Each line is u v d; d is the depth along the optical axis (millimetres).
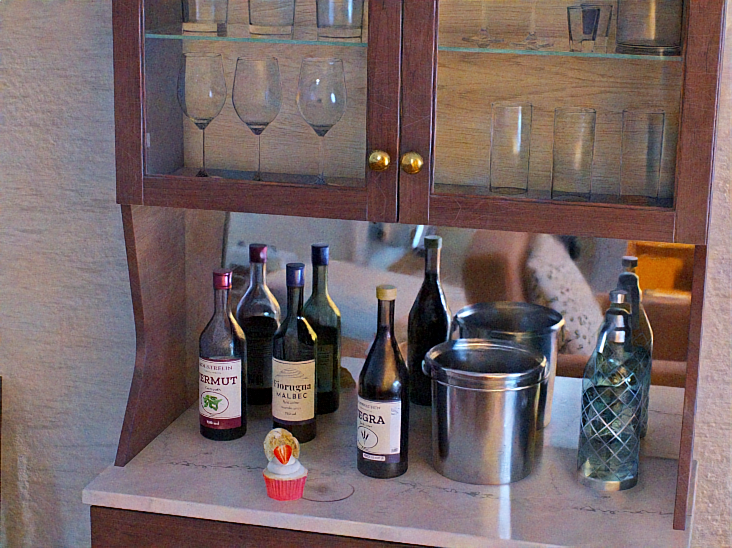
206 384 2523
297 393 2511
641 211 2154
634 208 2159
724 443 2496
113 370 2740
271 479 2292
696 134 2109
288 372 2503
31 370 2782
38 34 2620
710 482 2518
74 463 2807
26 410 2805
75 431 2790
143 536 2330
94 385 2757
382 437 2372
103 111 2624
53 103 2644
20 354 2779
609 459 2351
